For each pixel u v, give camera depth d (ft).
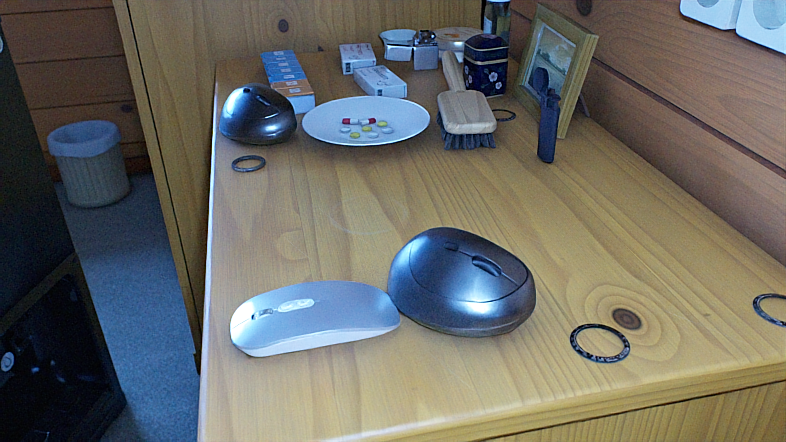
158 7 3.209
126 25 3.224
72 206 7.842
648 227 1.812
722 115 1.878
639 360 1.358
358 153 2.277
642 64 2.235
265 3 3.309
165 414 4.962
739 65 1.786
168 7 3.219
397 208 1.934
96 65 7.828
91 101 8.025
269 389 1.309
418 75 3.004
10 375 4.337
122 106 8.137
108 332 5.808
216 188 2.070
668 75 2.101
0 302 3.708
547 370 1.339
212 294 1.587
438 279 1.415
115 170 7.788
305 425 1.227
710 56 1.895
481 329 1.383
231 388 1.313
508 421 1.268
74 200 7.783
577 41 2.216
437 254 1.440
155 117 3.477
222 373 1.351
